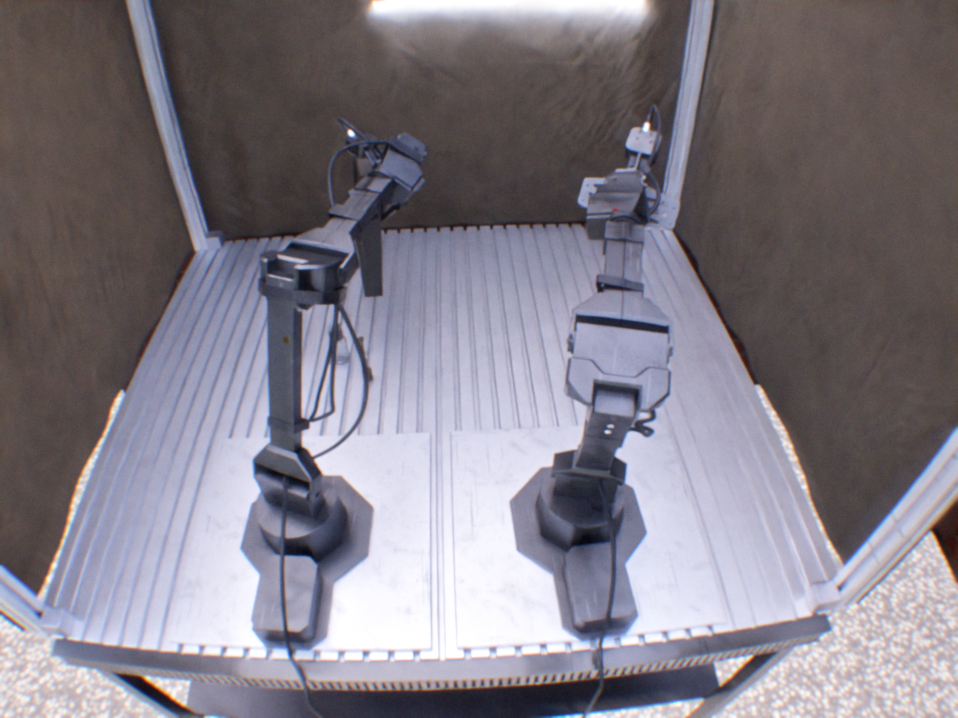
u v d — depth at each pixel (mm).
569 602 799
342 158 1424
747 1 1015
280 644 759
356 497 941
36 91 813
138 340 1227
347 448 1025
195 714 1187
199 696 1231
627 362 551
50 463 883
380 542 892
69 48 884
